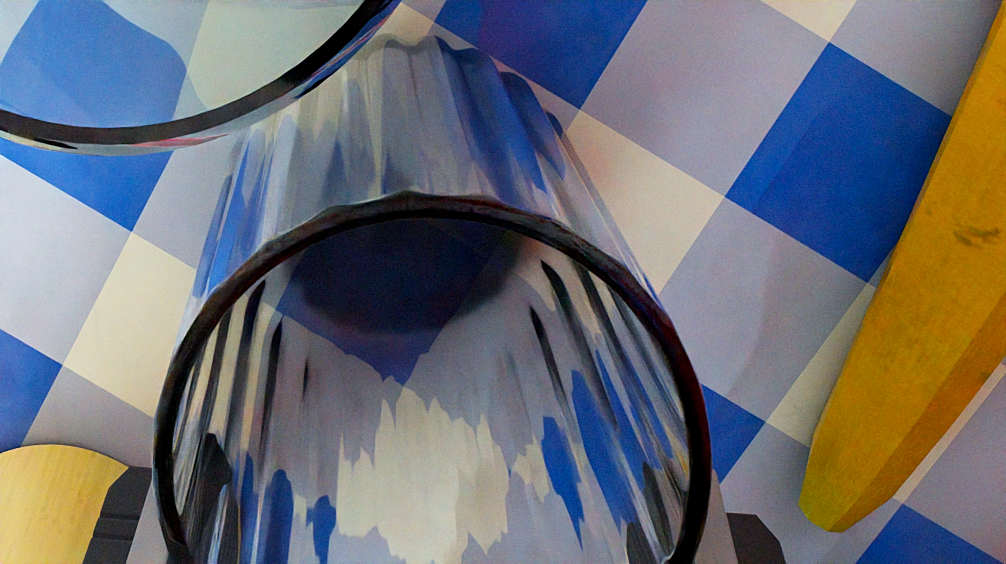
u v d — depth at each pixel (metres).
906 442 0.245
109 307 0.277
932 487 0.266
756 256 0.257
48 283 0.277
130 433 0.285
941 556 0.270
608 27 0.249
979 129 0.228
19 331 0.281
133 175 0.269
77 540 0.257
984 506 0.266
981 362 0.237
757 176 0.253
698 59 0.248
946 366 0.237
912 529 0.269
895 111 0.246
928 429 0.244
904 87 0.245
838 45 0.244
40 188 0.272
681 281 0.261
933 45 0.242
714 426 0.268
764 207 0.254
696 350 0.264
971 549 0.268
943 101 0.245
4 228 0.275
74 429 0.286
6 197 0.273
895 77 0.245
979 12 0.240
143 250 0.273
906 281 0.239
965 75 0.243
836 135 0.249
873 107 0.247
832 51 0.245
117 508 0.194
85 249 0.274
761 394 0.265
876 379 0.244
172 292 0.275
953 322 0.234
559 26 0.250
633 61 0.250
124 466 0.285
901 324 0.240
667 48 0.248
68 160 0.269
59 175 0.270
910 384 0.241
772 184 0.253
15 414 0.287
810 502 0.259
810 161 0.251
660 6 0.246
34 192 0.272
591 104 0.253
